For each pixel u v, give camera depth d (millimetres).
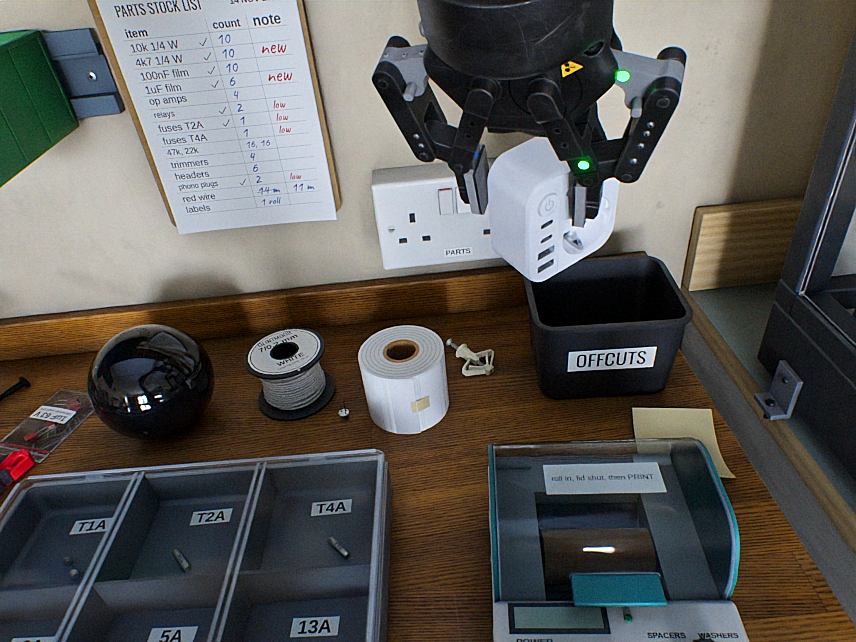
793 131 565
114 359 475
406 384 474
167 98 492
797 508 486
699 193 597
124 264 604
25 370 629
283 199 548
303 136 517
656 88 238
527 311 637
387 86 276
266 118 506
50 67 476
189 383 492
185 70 480
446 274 626
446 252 572
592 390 514
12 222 571
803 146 575
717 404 609
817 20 509
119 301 629
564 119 258
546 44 210
